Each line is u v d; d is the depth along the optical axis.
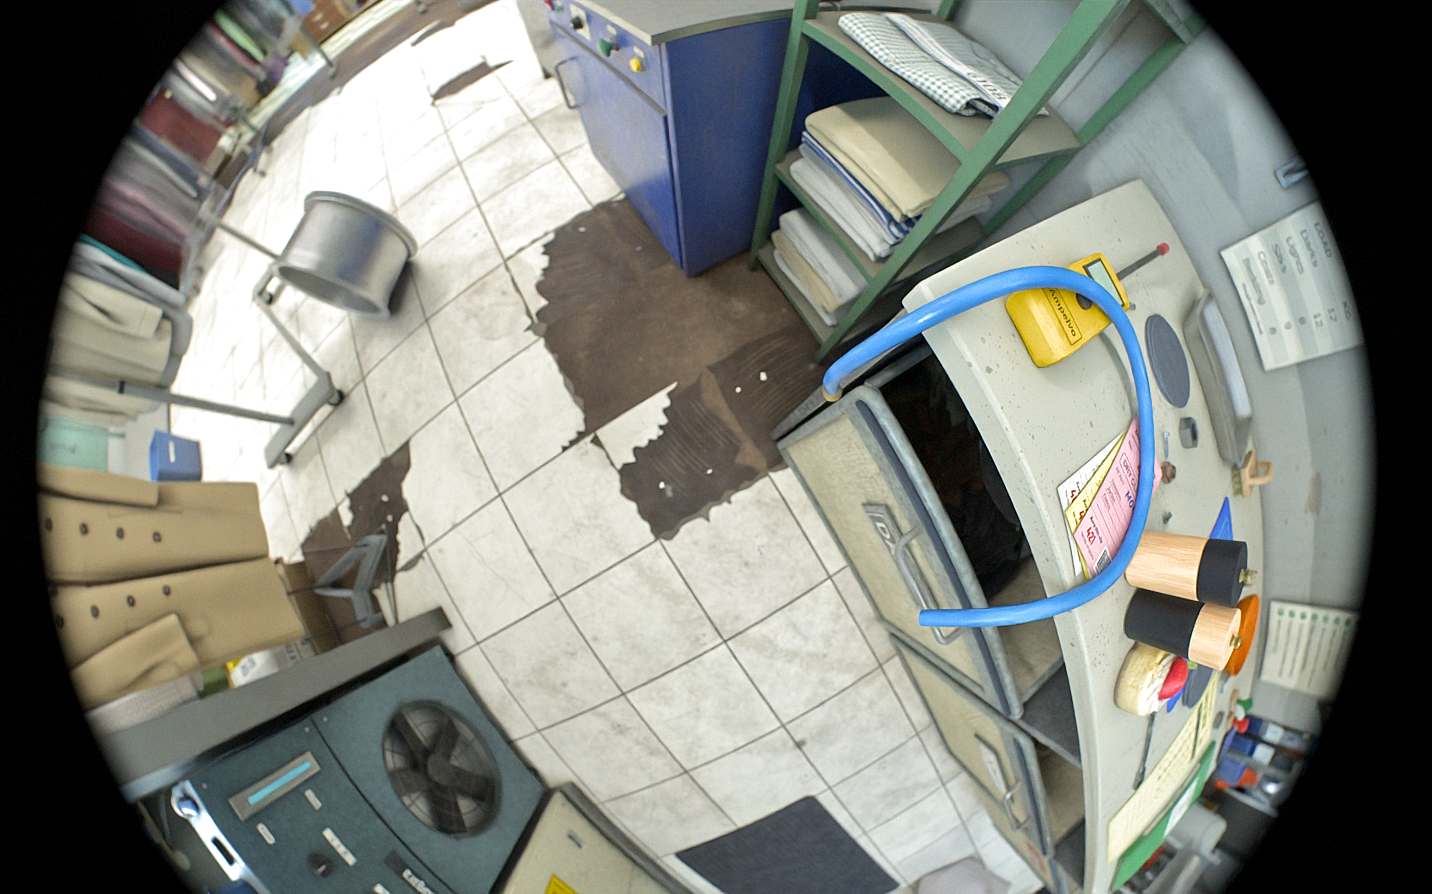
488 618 1.058
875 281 0.636
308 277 0.884
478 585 1.064
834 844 0.998
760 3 0.319
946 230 0.649
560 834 0.819
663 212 0.829
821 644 1.055
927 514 0.443
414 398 1.096
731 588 1.065
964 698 0.593
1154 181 0.238
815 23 0.316
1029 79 0.170
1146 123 0.183
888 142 0.479
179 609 0.319
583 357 1.103
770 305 1.113
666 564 1.069
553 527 1.074
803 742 1.036
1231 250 0.162
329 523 1.078
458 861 0.511
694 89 0.438
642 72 0.437
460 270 1.121
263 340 1.119
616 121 0.670
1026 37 0.245
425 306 1.114
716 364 1.105
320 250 0.684
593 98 0.677
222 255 1.172
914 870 0.987
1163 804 0.198
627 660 1.053
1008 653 0.546
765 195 0.764
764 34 0.363
